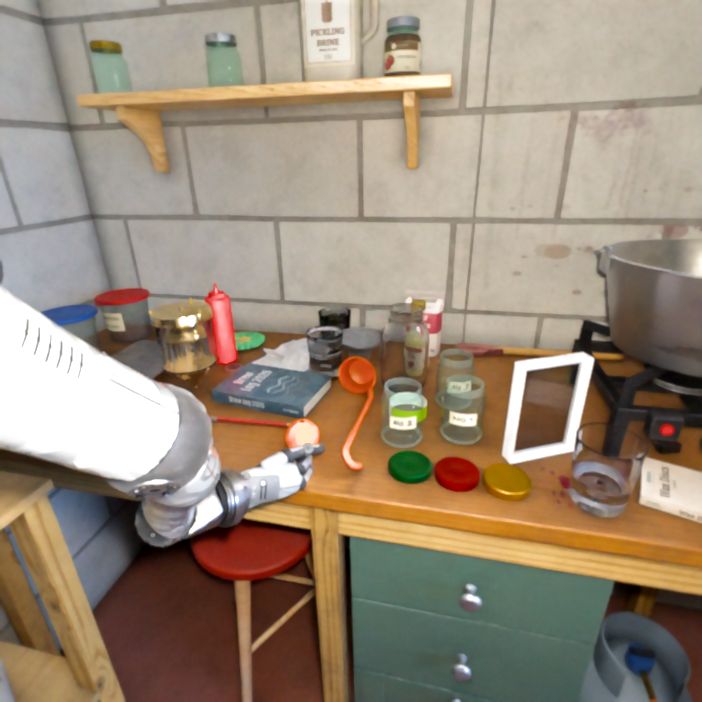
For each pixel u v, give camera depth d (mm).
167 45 1026
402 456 694
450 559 694
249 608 1036
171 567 1499
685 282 588
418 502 618
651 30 827
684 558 548
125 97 934
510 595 696
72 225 1184
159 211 1197
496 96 922
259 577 947
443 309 1133
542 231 1005
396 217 1067
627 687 877
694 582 587
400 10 900
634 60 850
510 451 686
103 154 1168
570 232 993
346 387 911
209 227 1183
